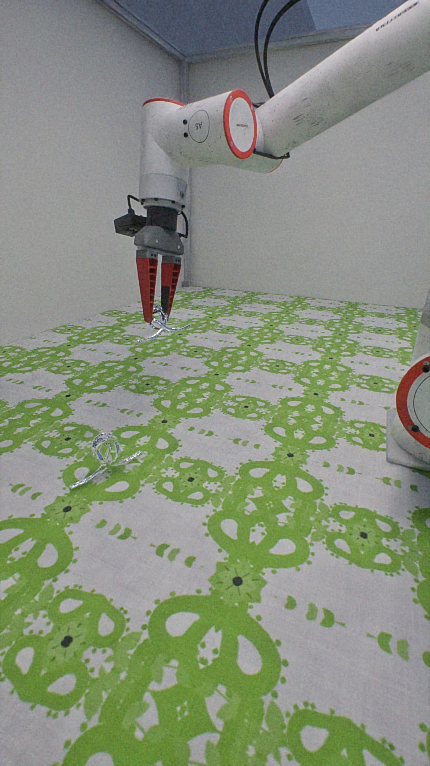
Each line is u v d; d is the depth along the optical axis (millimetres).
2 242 894
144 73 1241
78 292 1161
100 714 247
